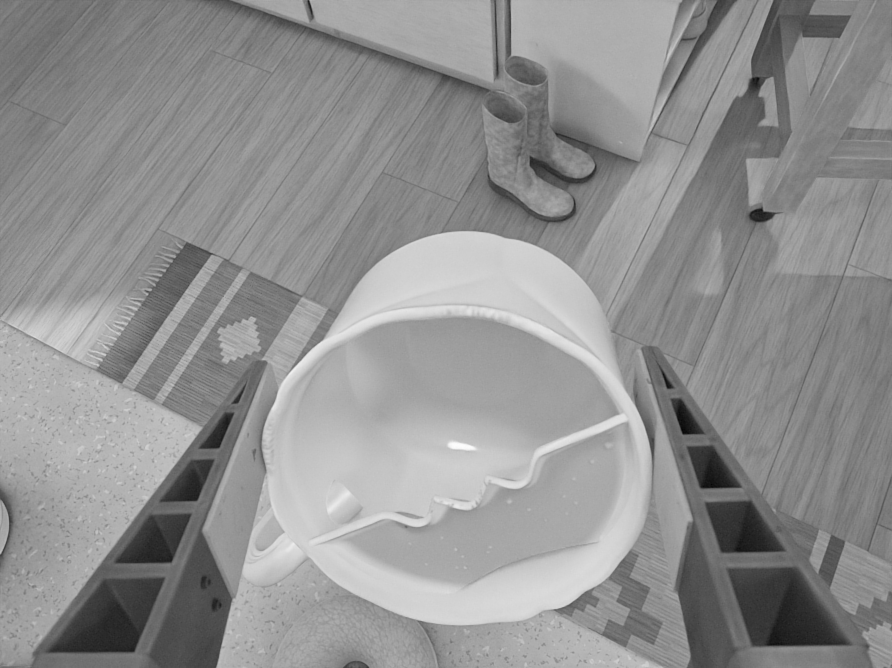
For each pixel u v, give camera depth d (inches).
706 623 5.21
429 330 9.48
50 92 73.62
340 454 8.57
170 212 66.94
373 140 68.06
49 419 20.74
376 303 6.93
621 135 62.76
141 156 69.61
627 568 52.16
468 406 9.90
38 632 18.58
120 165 69.42
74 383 21.10
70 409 20.80
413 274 7.28
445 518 7.46
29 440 20.56
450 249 7.78
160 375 60.76
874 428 54.55
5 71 75.23
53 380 21.19
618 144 63.83
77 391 21.00
